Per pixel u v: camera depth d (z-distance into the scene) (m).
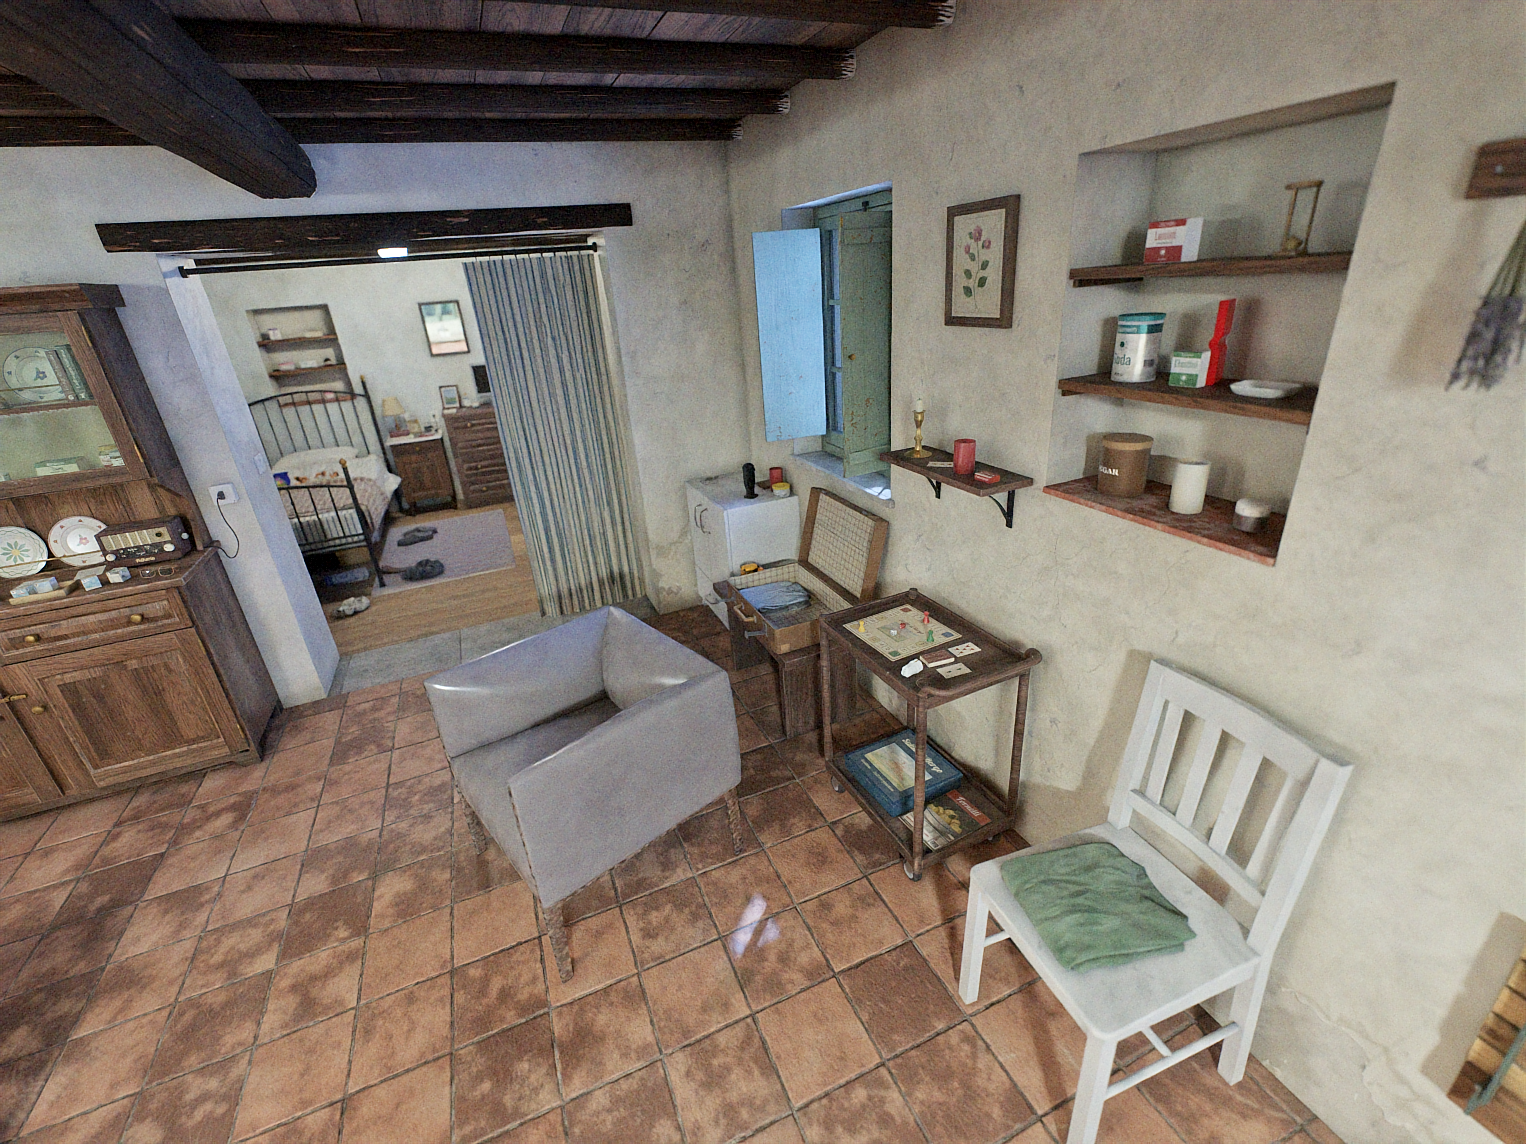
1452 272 0.997
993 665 1.955
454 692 2.113
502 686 2.170
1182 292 1.625
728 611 3.234
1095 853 1.591
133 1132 1.637
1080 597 1.800
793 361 3.051
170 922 2.201
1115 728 1.786
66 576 2.687
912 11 1.722
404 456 5.951
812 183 2.597
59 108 1.901
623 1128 1.568
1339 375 1.154
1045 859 1.566
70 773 2.664
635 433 3.561
